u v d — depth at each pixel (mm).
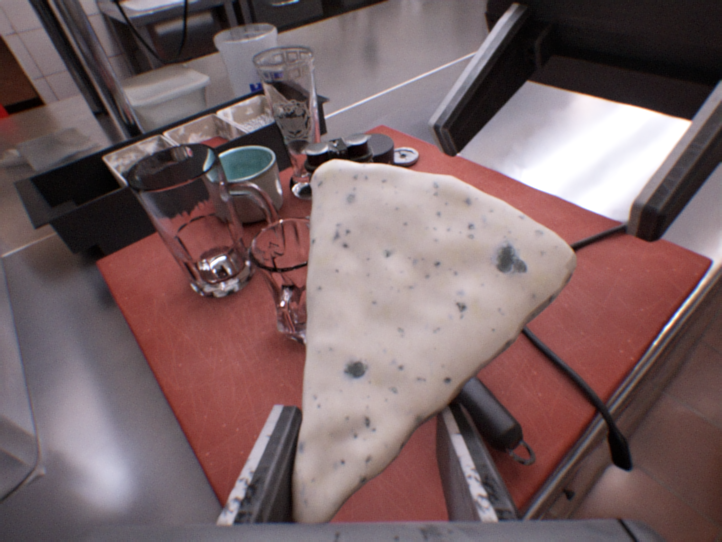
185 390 358
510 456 292
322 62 1132
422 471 290
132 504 336
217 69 1180
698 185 126
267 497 87
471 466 95
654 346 394
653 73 152
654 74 152
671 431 1115
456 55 1064
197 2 1892
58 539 322
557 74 184
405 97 896
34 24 1988
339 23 1431
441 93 892
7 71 3373
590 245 440
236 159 540
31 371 446
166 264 487
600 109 763
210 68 1194
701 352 1277
